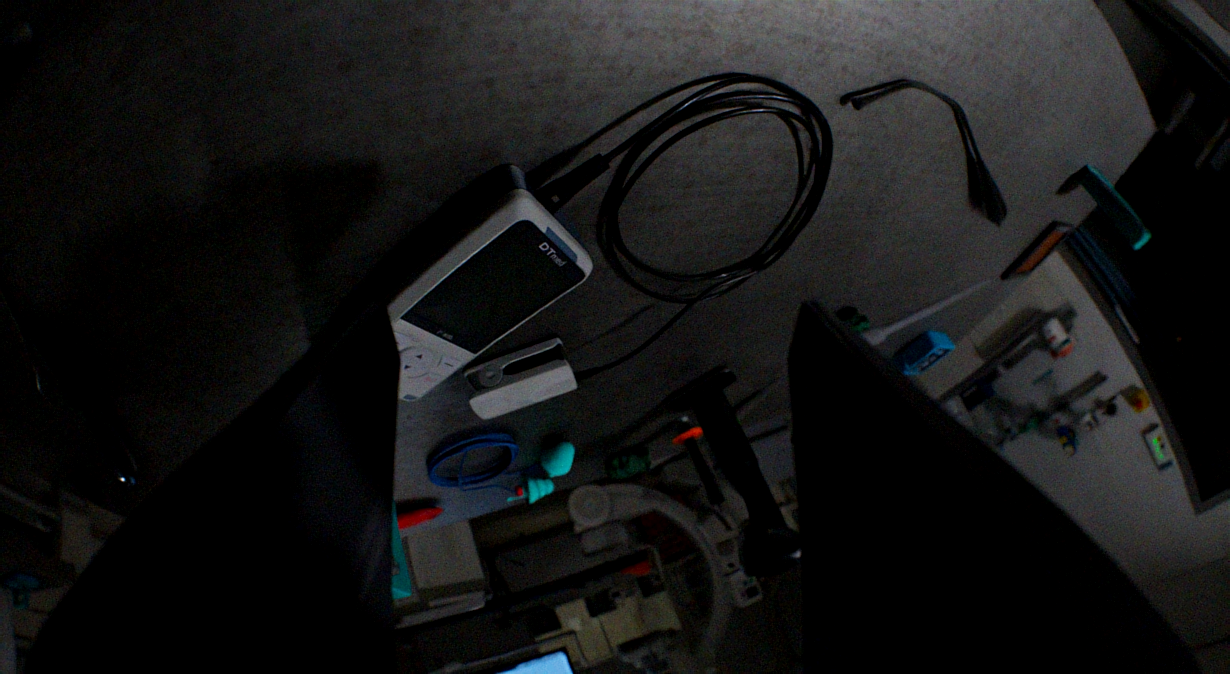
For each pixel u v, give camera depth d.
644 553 3.554
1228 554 0.597
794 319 0.364
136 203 0.075
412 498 0.397
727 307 0.304
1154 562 1.053
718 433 0.387
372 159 0.119
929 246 0.332
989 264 0.437
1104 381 1.328
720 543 3.609
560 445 0.380
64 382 0.085
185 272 0.109
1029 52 0.141
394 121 0.112
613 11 0.105
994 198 0.253
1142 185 2.168
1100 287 1.304
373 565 0.055
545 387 0.251
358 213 0.135
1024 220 0.356
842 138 0.188
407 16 0.084
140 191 0.073
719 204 0.207
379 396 0.059
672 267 0.241
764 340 0.380
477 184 0.148
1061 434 1.558
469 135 0.129
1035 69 0.154
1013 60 0.147
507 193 0.137
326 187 0.119
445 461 0.351
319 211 0.125
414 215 0.148
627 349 0.305
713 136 0.167
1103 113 0.201
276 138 0.094
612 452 0.497
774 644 3.891
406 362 0.176
